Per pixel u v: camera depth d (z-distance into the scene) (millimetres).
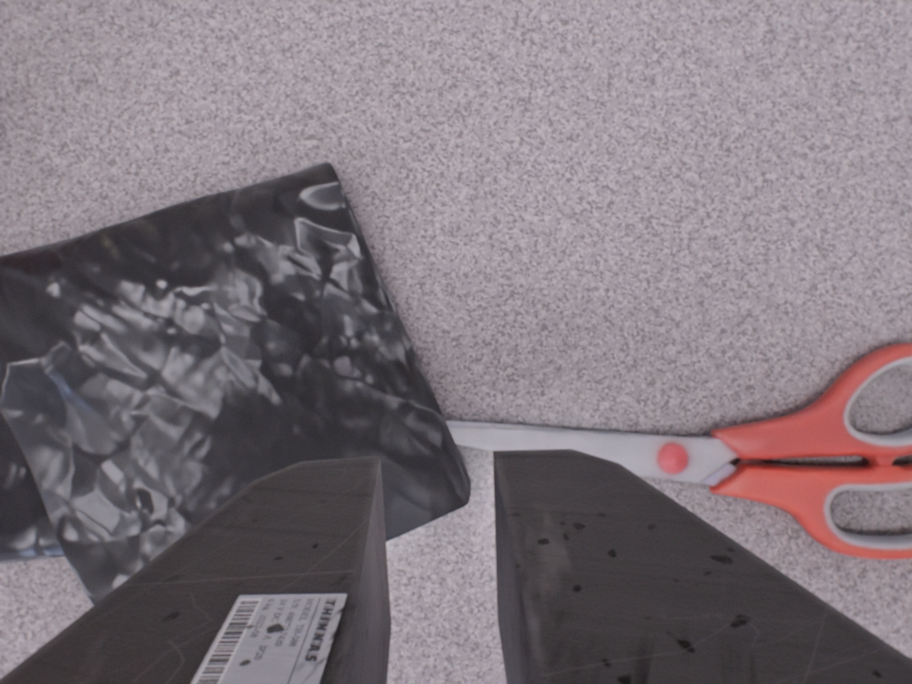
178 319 250
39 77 272
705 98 273
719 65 273
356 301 260
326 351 259
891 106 273
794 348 270
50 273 247
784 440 258
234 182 271
